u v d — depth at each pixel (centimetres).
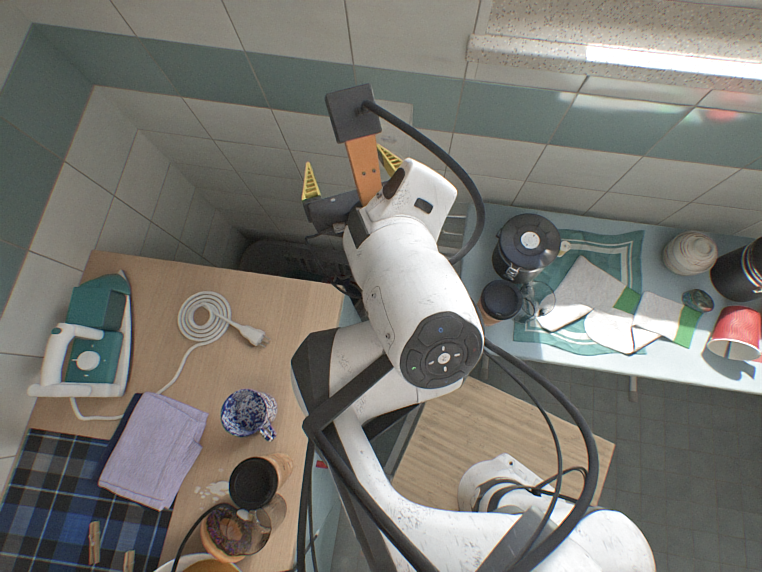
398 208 38.1
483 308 79.7
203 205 139.4
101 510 80.9
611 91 69.9
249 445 83.9
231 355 88.6
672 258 92.0
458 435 88.5
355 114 36.3
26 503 81.3
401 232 36.6
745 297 91.8
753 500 165.1
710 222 106.4
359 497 27.7
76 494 81.6
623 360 92.1
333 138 95.1
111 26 72.9
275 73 77.6
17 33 72.7
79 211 90.4
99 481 79.6
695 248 88.9
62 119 83.3
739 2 63.4
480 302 82.7
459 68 69.9
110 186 98.0
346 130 36.5
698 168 86.2
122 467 80.3
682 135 77.5
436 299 30.2
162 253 121.1
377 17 62.8
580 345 92.9
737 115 71.1
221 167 117.1
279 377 87.4
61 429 84.9
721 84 62.6
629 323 93.8
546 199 107.3
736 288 91.1
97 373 83.0
